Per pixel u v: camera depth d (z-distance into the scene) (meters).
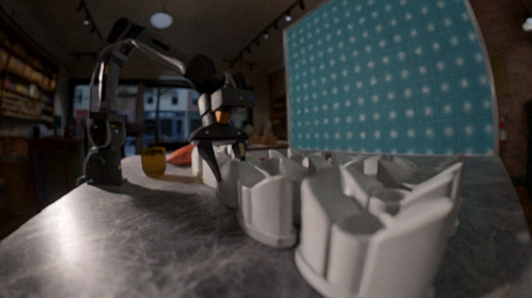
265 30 4.049
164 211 0.261
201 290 0.106
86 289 0.063
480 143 0.410
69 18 2.185
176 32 3.862
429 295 0.055
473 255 0.073
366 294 0.076
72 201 0.210
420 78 0.650
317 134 1.247
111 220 0.193
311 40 1.288
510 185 0.139
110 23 2.879
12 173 0.760
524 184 0.797
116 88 0.408
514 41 0.943
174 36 4.003
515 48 0.955
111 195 0.289
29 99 1.837
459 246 0.096
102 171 0.351
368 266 0.081
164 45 0.400
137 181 0.422
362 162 0.253
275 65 6.484
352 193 0.171
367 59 0.899
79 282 0.066
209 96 0.402
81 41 3.144
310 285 0.113
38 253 0.063
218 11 3.277
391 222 0.101
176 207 0.284
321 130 1.214
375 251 0.080
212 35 4.223
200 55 0.403
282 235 0.178
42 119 2.350
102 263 0.103
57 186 1.313
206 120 0.379
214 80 0.395
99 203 0.238
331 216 0.118
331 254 0.107
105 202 0.249
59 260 0.075
